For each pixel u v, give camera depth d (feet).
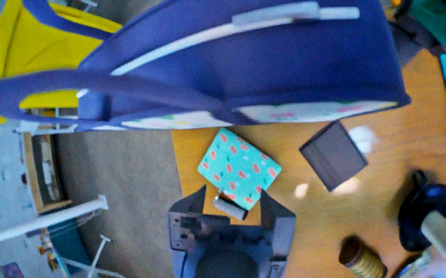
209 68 0.272
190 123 0.416
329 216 0.892
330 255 0.888
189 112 0.290
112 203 6.363
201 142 1.221
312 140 0.902
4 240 4.792
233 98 0.248
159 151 4.776
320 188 0.911
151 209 5.210
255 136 1.055
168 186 4.755
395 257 0.669
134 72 0.352
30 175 6.939
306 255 0.959
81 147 7.364
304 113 0.290
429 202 0.518
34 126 4.614
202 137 1.214
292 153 0.969
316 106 0.245
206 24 0.267
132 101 0.357
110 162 6.050
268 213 0.579
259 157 1.009
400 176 0.685
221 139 1.107
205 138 1.205
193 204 0.565
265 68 0.234
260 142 1.045
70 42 2.721
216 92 0.268
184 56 0.291
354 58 0.179
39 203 7.129
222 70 0.262
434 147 0.560
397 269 0.647
